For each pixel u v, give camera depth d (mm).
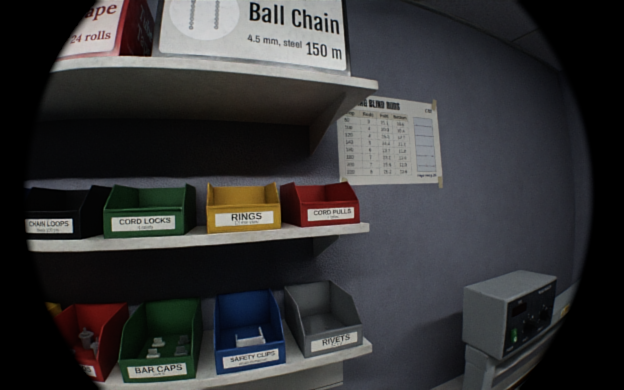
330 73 492
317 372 668
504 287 634
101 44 359
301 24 477
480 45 1021
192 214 554
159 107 539
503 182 1018
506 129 1044
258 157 691
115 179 575
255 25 449
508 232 1019
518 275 714
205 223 641
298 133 730
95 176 560
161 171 611
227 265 654
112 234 403
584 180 1207
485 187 976
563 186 1219
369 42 824
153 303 578
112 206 433
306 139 737
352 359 758
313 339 510
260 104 563
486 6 870
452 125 928
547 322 630
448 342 889
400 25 873
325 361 509
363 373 769
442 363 878
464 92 962
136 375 399
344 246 763
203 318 628
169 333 585
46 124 518
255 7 450
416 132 868
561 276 1200
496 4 845
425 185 872
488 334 591
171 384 412
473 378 613
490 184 988
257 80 449
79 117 538
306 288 703
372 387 778
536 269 1096
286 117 659
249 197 663
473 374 615
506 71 1076
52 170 524
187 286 620
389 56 847
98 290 550
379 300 795
